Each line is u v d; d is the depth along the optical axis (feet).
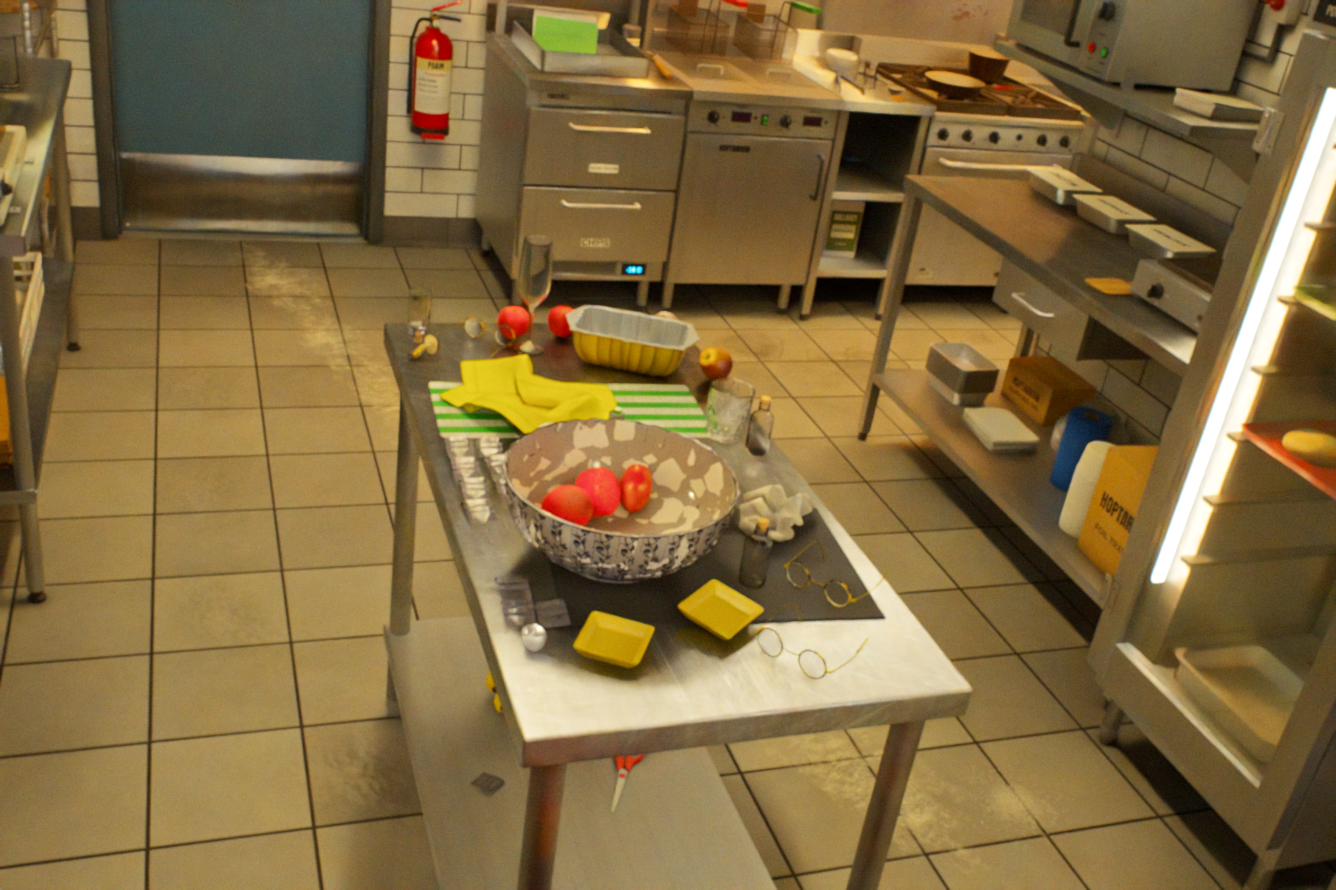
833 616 5.911
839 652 5.688
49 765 8.473
